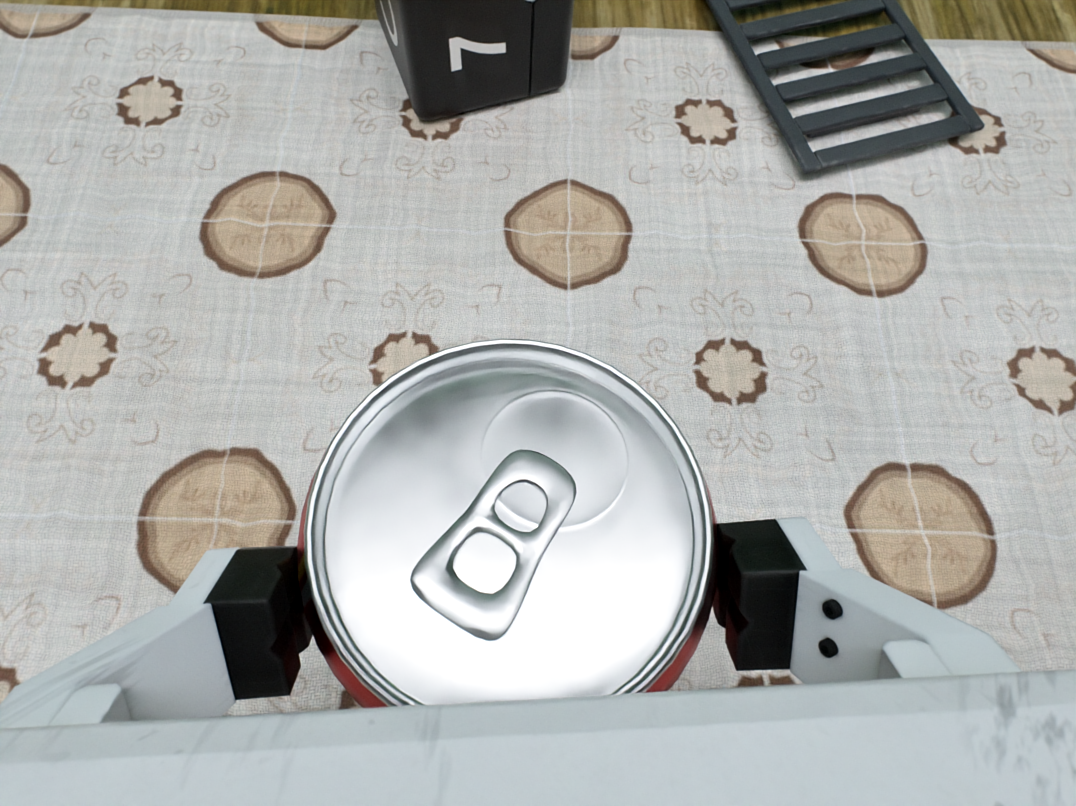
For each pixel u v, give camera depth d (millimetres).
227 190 275
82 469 233
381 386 120
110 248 263
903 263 273
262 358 250
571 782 65
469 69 272
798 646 111
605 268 267
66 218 268
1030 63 316
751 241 275
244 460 236
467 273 264
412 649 108
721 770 66
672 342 258
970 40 320
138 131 284
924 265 273
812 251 274
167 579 221
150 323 253
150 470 234
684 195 282
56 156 278
